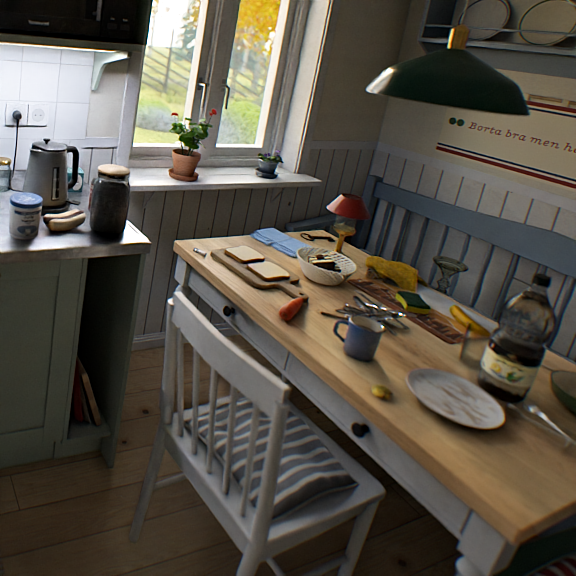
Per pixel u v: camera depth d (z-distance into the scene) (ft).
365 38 7.759
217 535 4.949
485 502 2.803
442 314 4.924
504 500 2.802
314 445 4.213
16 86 6.115
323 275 5.264
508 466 3.059
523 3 6.356
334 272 5.180
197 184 6.947
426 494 3.264
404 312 4.651
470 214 6.830
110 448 5.617
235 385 3.409
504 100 3.706
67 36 5.643
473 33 6.852
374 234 8.493
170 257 7.634
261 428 4.305
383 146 8.332
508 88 3.755
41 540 4.750
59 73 6.249
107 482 5.472
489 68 3.919
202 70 7.522
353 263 5.441
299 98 7.899
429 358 4.187
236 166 8.082
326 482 3.823
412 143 7.863
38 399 5.170
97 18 4.735
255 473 3.893
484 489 2.877
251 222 7.983
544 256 5.965
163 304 7.840
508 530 2.674
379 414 3.505
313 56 7.630
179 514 5.154
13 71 6.053
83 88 6.406
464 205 7.089
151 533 4.921
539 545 3.476
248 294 5.038
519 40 6.411
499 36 6.645
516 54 6.405
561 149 5.948
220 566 4.635
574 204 5.813
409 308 4.930
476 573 2.897
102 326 5.866
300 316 4.707
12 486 5.310
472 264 6.964
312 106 7.712
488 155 6.768
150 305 7.760
